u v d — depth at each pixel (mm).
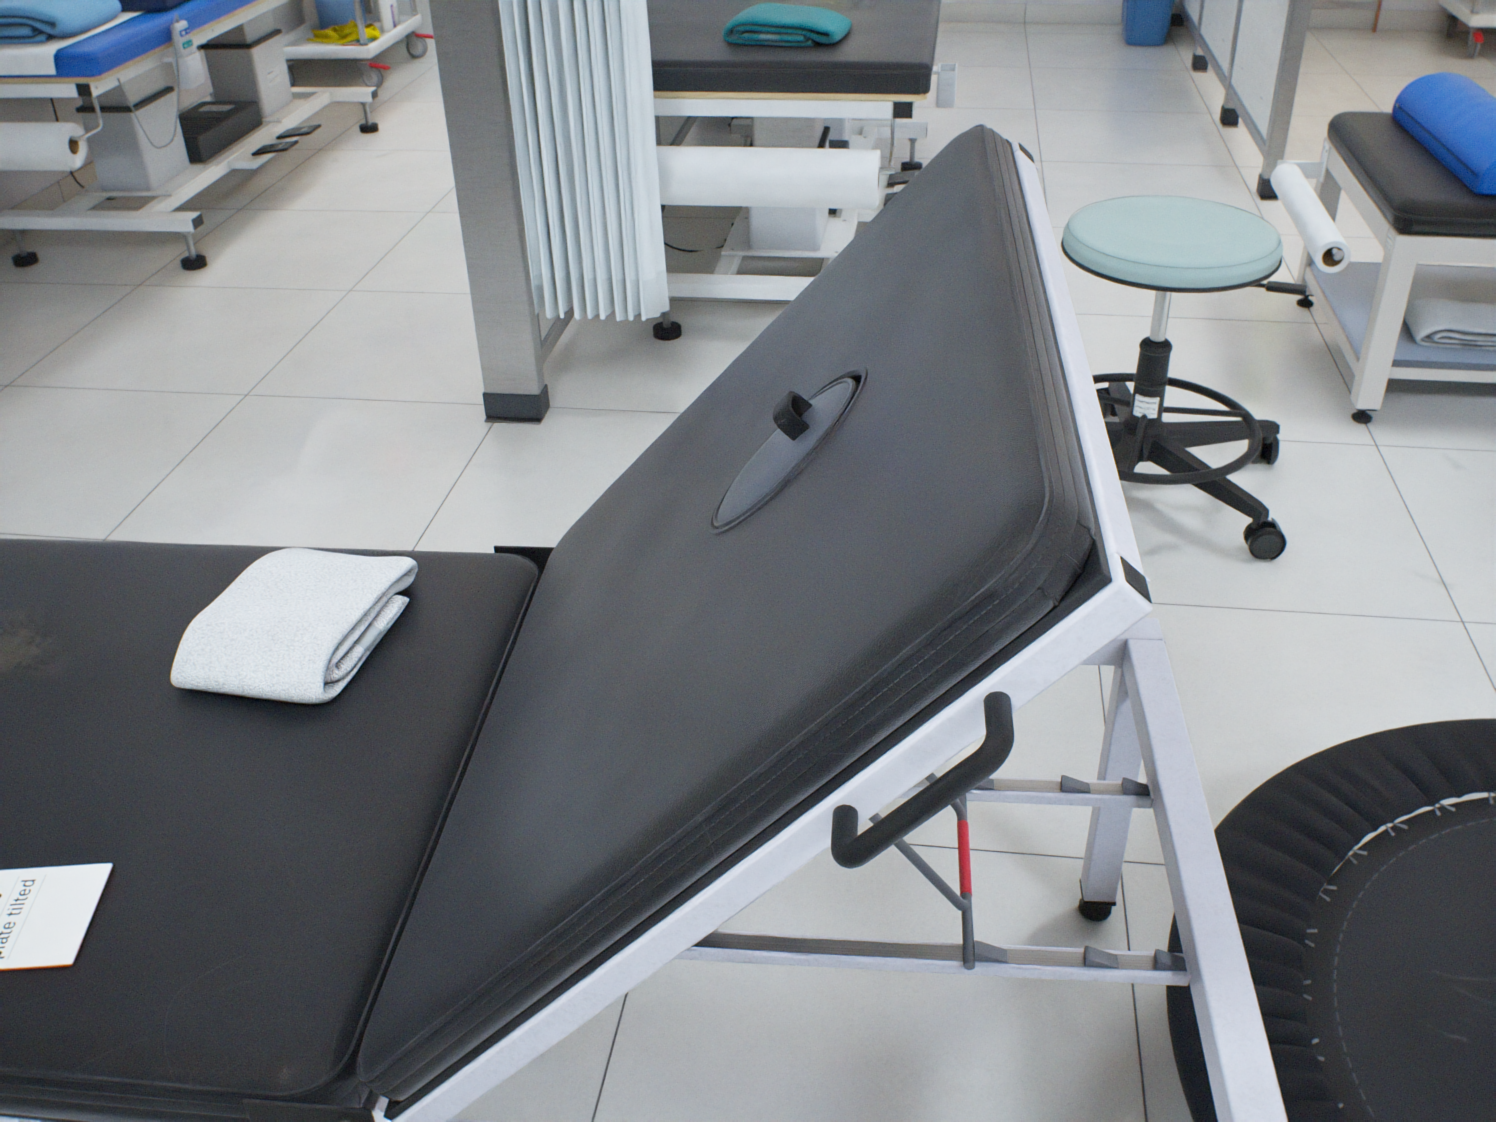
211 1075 943
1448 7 5412
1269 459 2610
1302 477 2586
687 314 3306
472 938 886
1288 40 3668
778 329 1262
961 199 1047
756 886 763
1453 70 5102
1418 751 1592
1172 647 2155
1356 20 5676
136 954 1026
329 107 5018
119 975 1009
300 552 1419
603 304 2571
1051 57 5356
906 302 995
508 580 1440
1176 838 1201
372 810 1152
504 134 2529
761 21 2587
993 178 1043
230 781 1186
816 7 2681
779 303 3348
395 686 1293
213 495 2637
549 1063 1541
